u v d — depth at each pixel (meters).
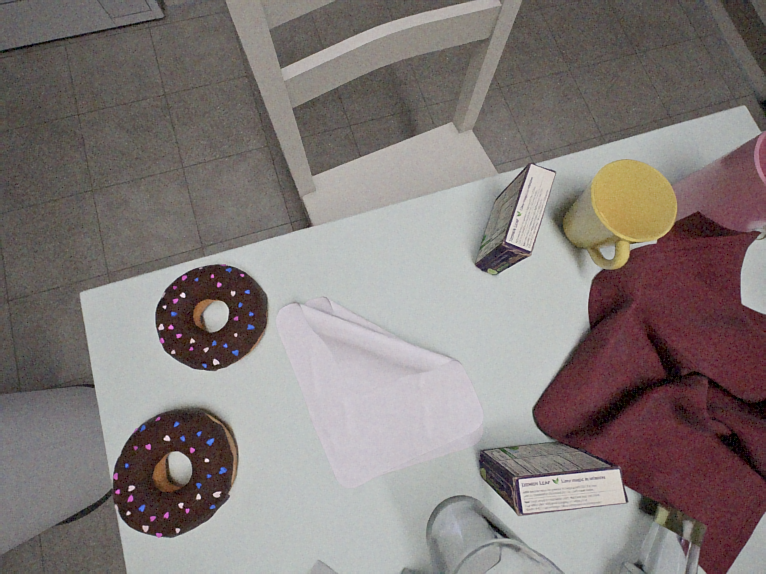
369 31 0.459
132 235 1.104
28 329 1.031
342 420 0.311
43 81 1.194
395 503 0.307
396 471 0.312
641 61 1.342
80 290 1.061
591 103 1.292
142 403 0.312
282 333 0.321
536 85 1.295
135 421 0.309
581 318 0.349
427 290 0.347
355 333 0.299
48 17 1.143
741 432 0.297
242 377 0.321
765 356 0.304
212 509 0.270
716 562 0.310
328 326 0.301
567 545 0.307
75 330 1.038
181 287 0.299
